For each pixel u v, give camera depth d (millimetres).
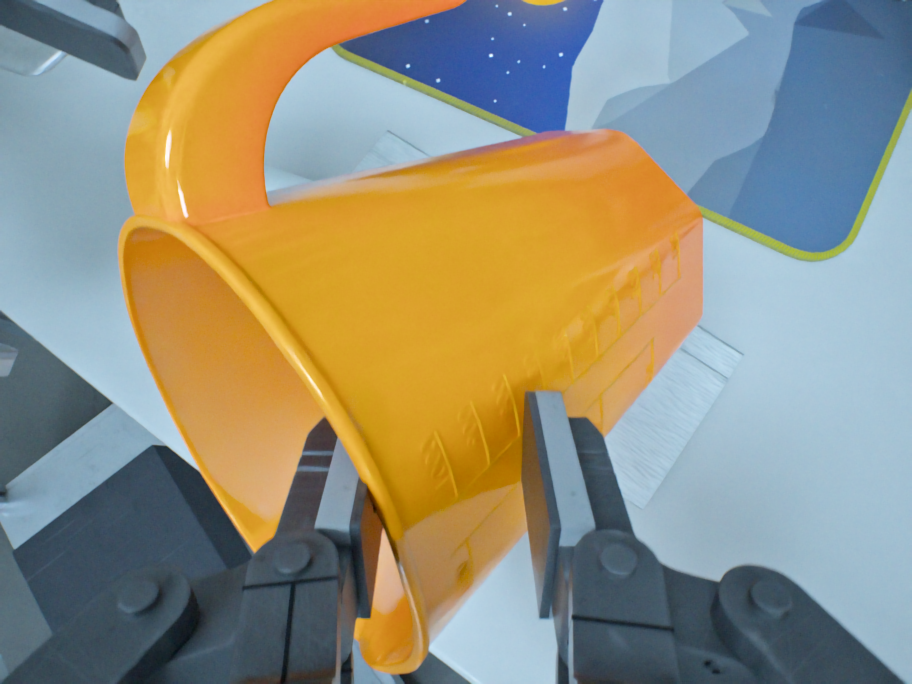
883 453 257
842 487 255
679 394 269
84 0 142
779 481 258
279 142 319
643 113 300
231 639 75
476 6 323
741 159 290
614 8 315
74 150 330
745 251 283
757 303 276
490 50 316
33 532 1047
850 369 266
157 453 956
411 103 317
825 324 271
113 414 1083
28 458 1237
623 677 66
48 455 1088
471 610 258
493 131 309
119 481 950
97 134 331
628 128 299
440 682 1071
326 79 325
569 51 312
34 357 1288
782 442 262
